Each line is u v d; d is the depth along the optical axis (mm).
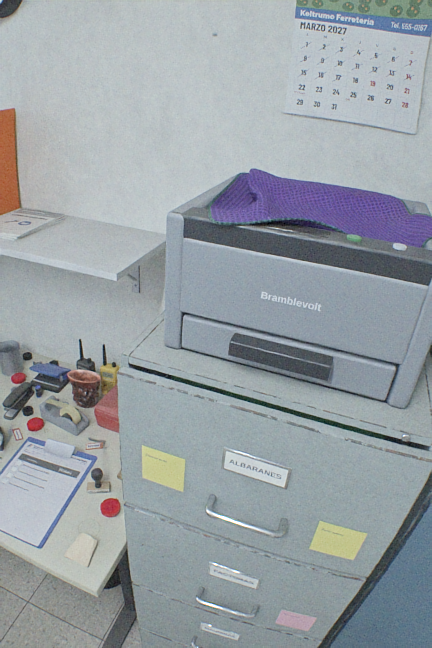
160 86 1026
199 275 583
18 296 1508
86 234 1144
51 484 1090
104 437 1262
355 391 582
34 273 1434
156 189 1153
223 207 677
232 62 948
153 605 961
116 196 1202
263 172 808
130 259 1017
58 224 1199
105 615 1423
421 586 812
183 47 964
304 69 899
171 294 612
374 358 566
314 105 929
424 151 902
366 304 525
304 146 985
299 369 565
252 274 557
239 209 698
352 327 544
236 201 722
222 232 546
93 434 1269
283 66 918
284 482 615
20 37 1066
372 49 829
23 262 1428
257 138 1011
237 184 754
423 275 489
